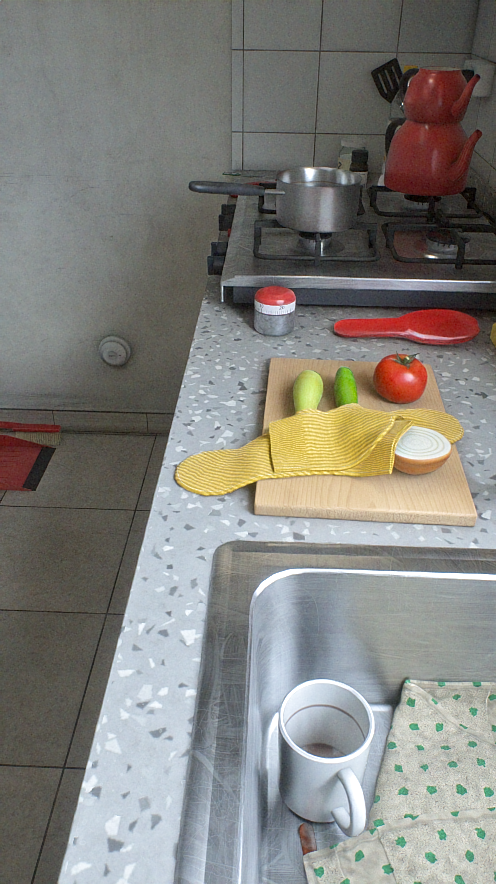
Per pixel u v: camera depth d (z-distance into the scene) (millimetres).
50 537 2049
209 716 518
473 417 887
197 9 1824
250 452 787
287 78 1894
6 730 1523
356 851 592
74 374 2413
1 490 2233
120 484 2267
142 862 436
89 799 469
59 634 1747
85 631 1756
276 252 1219
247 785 499
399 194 1560
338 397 854
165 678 551
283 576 648
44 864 1294
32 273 2225
